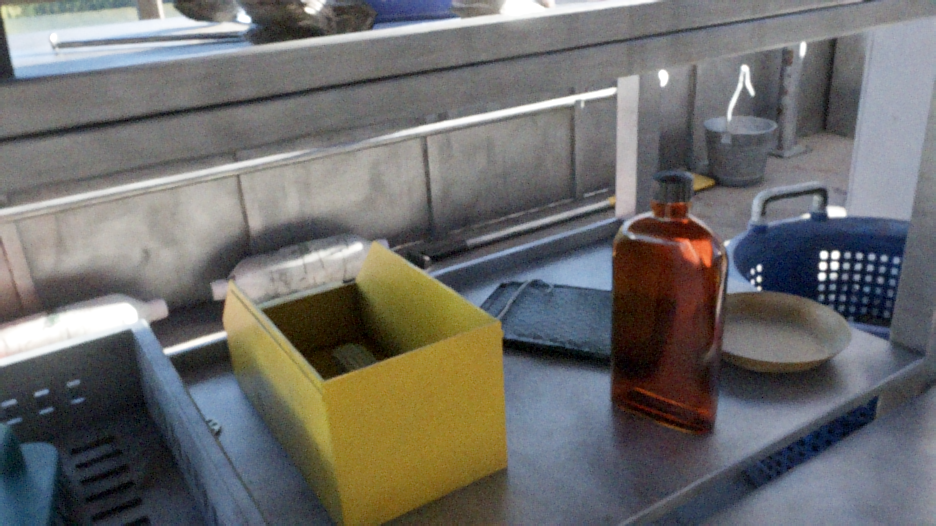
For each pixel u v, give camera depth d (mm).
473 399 579
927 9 552
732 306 821
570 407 692
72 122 286
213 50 478
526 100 2431
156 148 305
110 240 1900
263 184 2062
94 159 294
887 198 1801
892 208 1797
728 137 2608
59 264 1855
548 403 699
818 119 3253
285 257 2008
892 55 1706
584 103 2480
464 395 573
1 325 1721
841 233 1362
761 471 1254
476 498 589
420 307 681
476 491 596
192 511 587
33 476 568
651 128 1000
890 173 1779
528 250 990
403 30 347
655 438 643
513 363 767
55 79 280
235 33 521
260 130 324
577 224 2443
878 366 723
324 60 330
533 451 637
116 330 706
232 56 310
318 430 543
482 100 378
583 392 712
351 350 768
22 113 277
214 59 306
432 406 560
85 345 692
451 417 573
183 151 310
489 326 565
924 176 693
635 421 667
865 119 1797
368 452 542
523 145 2478
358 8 391
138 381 725
